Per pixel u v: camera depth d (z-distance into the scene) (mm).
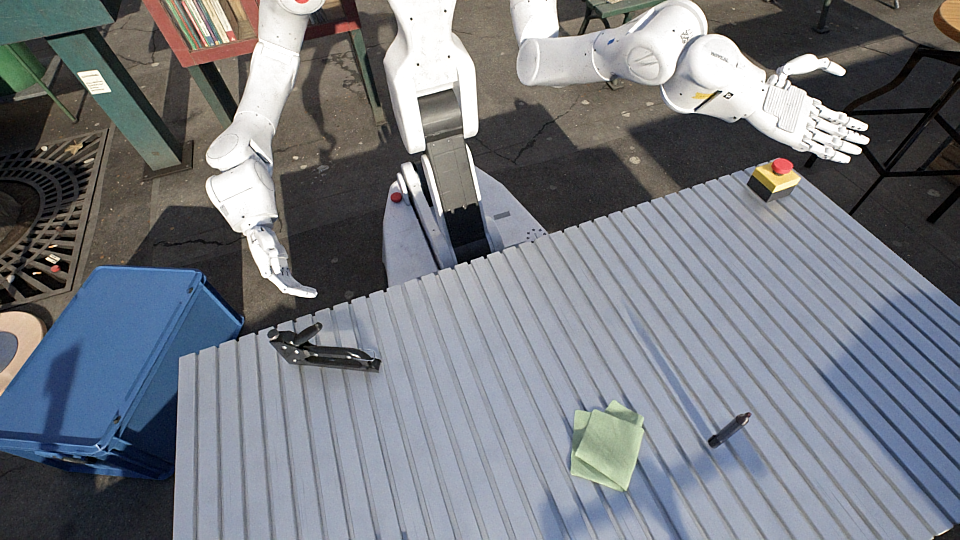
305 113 2618
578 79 816
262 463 770
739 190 1091
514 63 2822
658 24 640
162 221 2152
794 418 769
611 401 801
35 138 2607
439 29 992
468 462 754
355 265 1935
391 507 720
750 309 897
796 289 919
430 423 796
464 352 875
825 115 683
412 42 993
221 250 2024
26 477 1481
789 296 910
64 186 2359
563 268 980
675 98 684
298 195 2211
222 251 2020
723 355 843
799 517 683
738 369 825
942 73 2534
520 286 968
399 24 1008
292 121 2578
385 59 1094
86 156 2477
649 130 2369
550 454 755
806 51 2735
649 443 769
